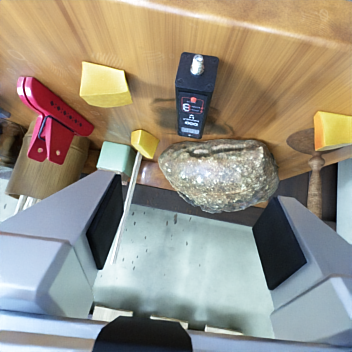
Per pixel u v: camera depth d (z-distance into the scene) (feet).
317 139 0.535
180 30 0.378
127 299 1.247
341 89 0.444
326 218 1.426
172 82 0.529
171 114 0.693
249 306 1.280
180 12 0.348
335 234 0.193
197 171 0.772
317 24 0.352
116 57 0.478
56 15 0.397
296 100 0.506
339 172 1.407
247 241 1.362
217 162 0.731
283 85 0.465
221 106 0.593
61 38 0.453
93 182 0.203
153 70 0.498
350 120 0.518
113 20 0.384
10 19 0.428
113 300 1.242
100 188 0.197
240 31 0.358
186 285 1.283
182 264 1.308
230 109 0.599
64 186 1.026
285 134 0.682
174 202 1.325
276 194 1.438
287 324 0.181
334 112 0.524
